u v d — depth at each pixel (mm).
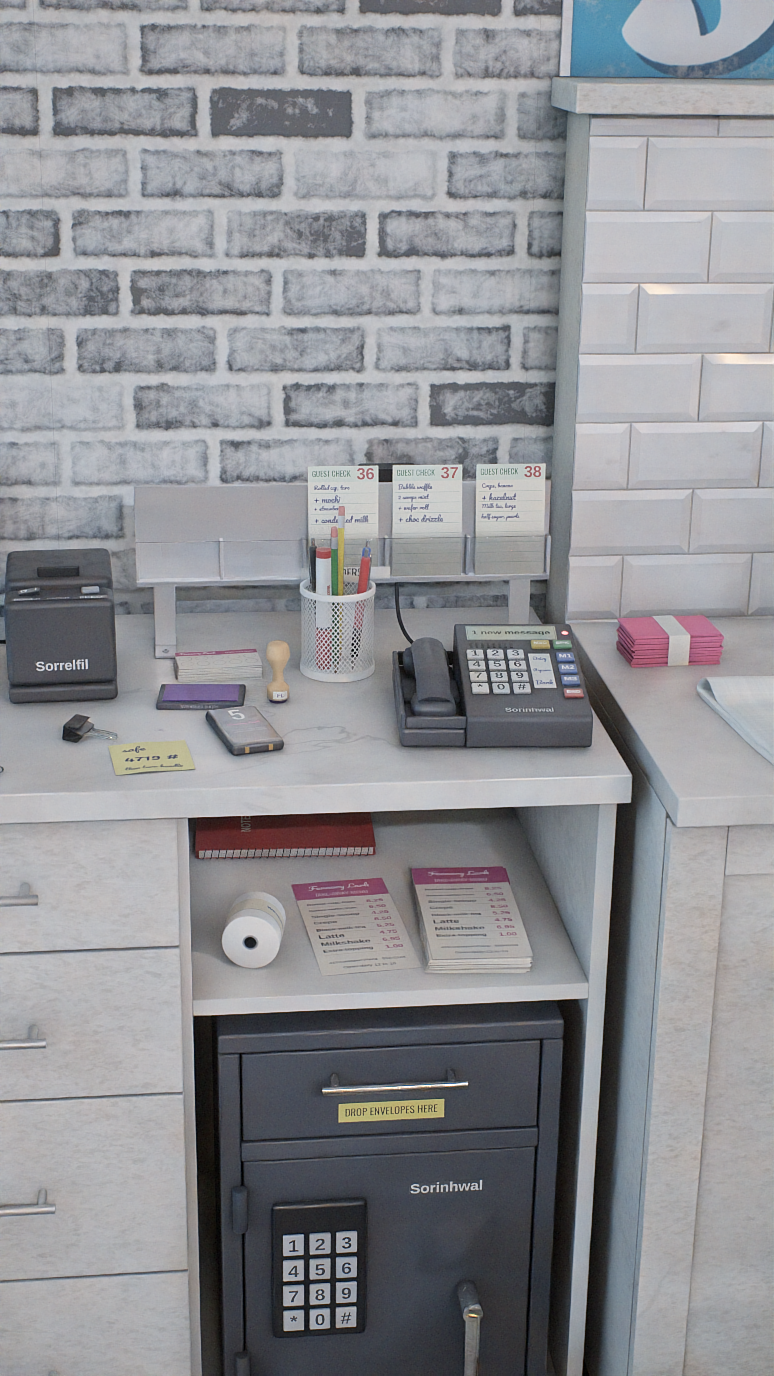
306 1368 2071
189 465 2232
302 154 2125
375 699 2010
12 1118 1902
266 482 2250
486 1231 2036
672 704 1970
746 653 2126
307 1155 1975
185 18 2061
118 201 2119
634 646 2068
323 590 2050
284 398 2217
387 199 2152
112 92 2079
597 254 2082
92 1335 2003
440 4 2086
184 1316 2009
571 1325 2096
